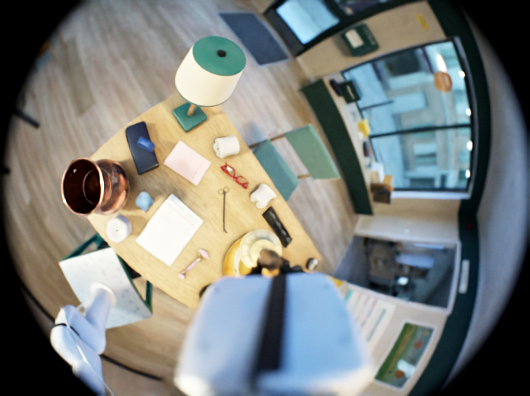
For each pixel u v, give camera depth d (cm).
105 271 35.5
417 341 71.8
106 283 34.6
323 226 222.8
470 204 116.3
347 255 281.0
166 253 44.9
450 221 150.8
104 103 69.3
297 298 8.7
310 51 172.9
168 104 45.0
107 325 28.6
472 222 110.2
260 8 145.1
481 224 89.7
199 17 103.5
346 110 180.1
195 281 51.0
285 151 177.5
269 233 30.0
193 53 19.9
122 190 30.2
